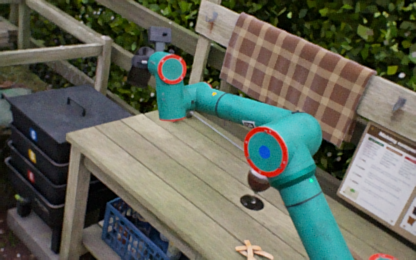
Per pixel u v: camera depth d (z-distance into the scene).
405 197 1.545
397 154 1.528
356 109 1.571
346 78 1.551
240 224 1.478
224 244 1.379
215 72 2.437
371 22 2.019
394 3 1.848
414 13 2.432
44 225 2.322
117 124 1.845
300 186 1.009
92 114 2.069
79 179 1.775
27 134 2.006
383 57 1.822
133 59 1.403
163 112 1.291
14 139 2.092
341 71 1.558
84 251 2.055
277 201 1.638
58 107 2.053
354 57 1.920
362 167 1.619
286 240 1.464
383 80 1.492
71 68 2.805
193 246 1.371
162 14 2.630
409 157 1.505
